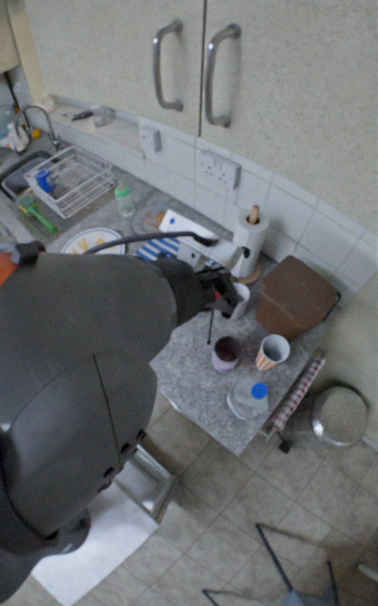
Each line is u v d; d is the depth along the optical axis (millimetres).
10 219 987
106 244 196
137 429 121
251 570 1140
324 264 797
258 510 1313
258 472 1415
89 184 1104
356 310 843
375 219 279
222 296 313
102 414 95
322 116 229
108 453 101
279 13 156
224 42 215
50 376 93
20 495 68
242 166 726
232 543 1217
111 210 1020
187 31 221
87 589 456
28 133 1391
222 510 1306
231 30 190
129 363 119
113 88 373
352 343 976
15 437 81
